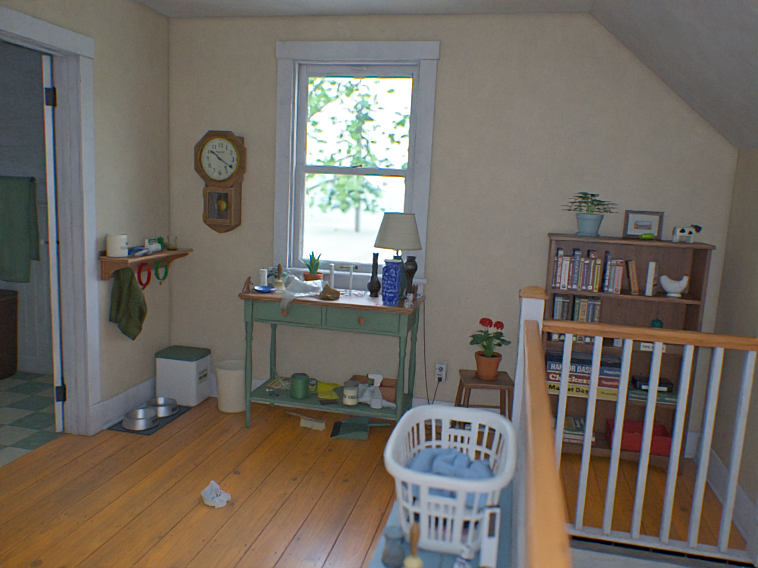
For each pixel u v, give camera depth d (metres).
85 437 3.394
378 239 3.475
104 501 2.742
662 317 3.432
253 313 3.521
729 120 2.999
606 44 3.329
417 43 3.523
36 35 2.810
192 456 3.232
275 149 3.821
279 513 2.714
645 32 2.915
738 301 3.081
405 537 1.716
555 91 3.419
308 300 3.405
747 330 2.932
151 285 3.906
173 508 2.713
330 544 2.499
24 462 3.060
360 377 3.826
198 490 2.881
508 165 3.531
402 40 3.560
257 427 3.654
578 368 3.301
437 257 3.697
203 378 4.002
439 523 1.646
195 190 3.978
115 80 3.405
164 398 3.886
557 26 3.369
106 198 3.412
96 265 3.349
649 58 3.166
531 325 2.434
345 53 3.620
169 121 3.949
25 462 3.060
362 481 3.048
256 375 4.073
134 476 2.984
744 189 3.127
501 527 1.818
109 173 3.420
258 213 3.906
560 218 3.510
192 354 3.927
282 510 2.740
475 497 1.611
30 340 4.414
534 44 3.408
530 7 3.278
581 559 2.660
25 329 4.410
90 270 3.305
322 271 3.826
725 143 3.272
